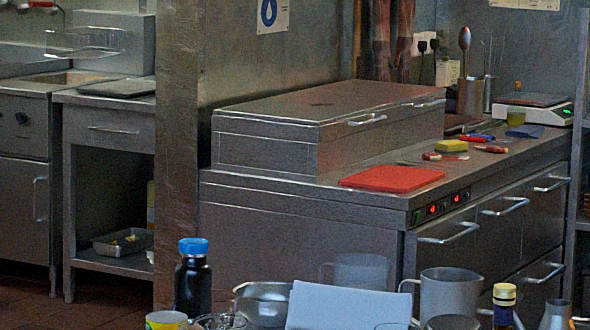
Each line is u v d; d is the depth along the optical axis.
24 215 6.122
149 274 5.888
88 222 6.312
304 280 4.308
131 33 6.553
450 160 4.702
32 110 6.008
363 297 2.769
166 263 4.526
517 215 4.900
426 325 2.277
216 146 4.406
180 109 4.416
